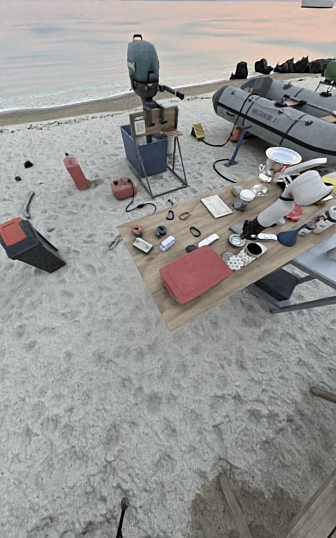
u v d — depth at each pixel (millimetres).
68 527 805
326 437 978
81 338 1254
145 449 946
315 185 398
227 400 1065
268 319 1338
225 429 993
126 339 1252
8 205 2054
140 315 1348
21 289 1462
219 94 2730
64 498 852
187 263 609
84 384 1104
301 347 1231
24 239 1168
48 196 2152
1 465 910
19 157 2676
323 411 1040
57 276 1533
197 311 633
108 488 870
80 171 2022
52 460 921
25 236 1169
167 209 941
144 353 1203
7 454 932
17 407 1040
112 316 1343
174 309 637
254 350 1219
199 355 1199
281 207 493
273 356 1199
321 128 1863
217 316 1348
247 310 1376
